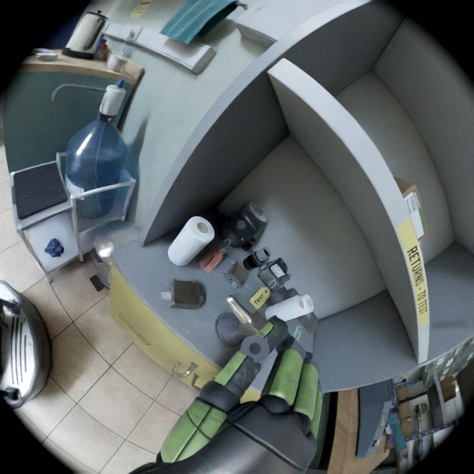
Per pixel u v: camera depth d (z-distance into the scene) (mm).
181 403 570
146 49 299
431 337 154
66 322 415
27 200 202
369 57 106
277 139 309
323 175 345
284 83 92
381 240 183
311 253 445
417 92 99
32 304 269
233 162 261
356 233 368
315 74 125
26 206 198
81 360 376
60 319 396
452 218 196
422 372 397
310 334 483
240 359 71
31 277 339
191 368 271
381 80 162
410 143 205
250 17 148
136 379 516
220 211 500
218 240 424
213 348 244
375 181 101
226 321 274
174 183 175
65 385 237
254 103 133
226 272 351
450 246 221
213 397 52
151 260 258
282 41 66
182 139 463
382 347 258
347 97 230
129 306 280
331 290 469
